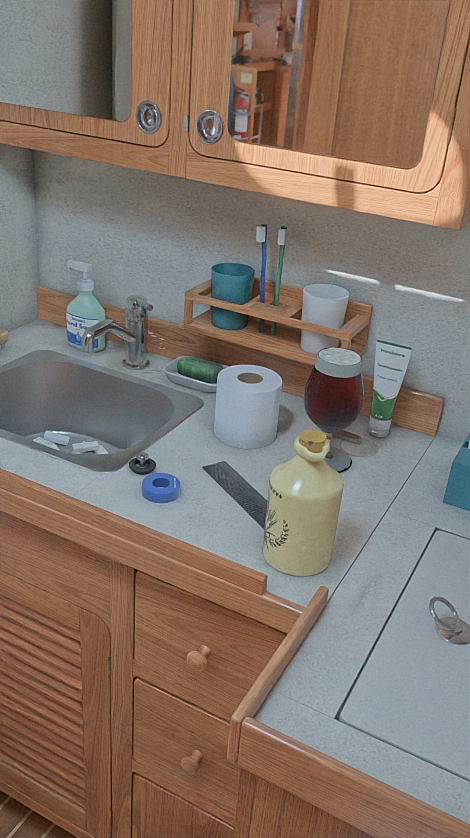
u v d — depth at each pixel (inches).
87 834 55.37
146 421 55.14
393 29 36.72
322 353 44.54
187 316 52.53
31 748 54.53
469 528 42.39
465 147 37.39
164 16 41.97
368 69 37.96
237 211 51.98
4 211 57.22
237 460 46.88
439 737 30.10
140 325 55.50
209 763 45.13
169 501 42.55
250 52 40.39
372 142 39.26
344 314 49.07
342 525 41.81
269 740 28.53
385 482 45.88
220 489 44.01
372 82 38.11
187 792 47.38
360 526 41.84
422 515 43.16
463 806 27.57
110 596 43.32
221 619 39.75
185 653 42.19
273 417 47.92
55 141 48.59
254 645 39.35
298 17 38.55
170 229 55.05
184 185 53.10
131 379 55.35
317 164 41.21
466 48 35.78
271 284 52.61
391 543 40.72
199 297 51.45
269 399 46.87
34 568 45.66
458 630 34.88
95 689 47.65
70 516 40.64
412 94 37.46
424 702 31.56
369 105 38.61
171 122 44.26
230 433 47.84
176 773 47.12
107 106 45.70
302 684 31.93
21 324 62.45
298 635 33.18
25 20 46.01
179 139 44.45
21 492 41.79
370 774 28.44
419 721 30.70
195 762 44.29
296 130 40.88
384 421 49.96
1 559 46.89
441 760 29.19
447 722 30.76
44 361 56.98
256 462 46.83
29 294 62.27
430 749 29.58
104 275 59.53
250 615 37.16
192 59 42.19
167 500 42.43
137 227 56.32
